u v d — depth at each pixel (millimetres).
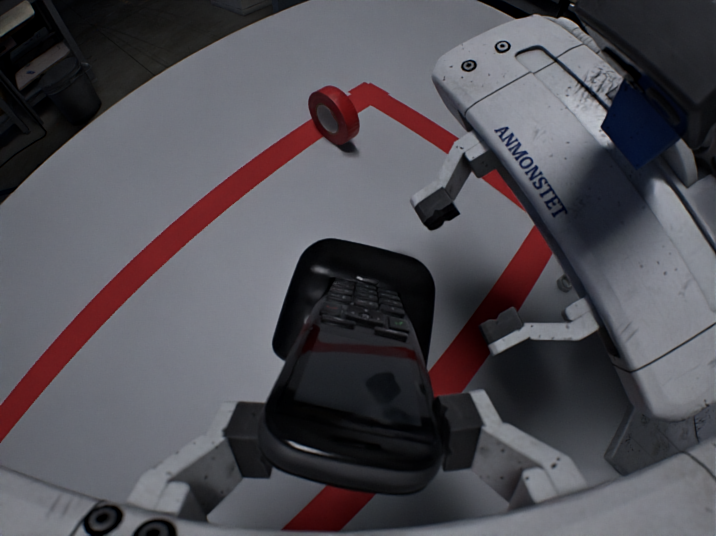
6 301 294
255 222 351
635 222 97
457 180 154
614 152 105
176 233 342
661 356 85
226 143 396
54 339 284
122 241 336
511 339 123
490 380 295
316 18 542
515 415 282
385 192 373
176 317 305
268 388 285
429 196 151
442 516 244
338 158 390
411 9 578
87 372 274
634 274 95
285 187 370
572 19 755
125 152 391
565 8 753
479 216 367
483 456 76
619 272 98
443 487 255
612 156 105
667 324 86
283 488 250
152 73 1745
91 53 1936
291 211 358
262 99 432
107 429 254
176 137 401
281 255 337
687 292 83
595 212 105
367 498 250
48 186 367
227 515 236
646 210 95
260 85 446
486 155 142
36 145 1502
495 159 148
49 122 1588
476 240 354
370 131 411
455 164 146
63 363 274
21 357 270
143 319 302
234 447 77
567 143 113
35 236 333
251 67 466
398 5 583
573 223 109
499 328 127
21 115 1646
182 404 273
